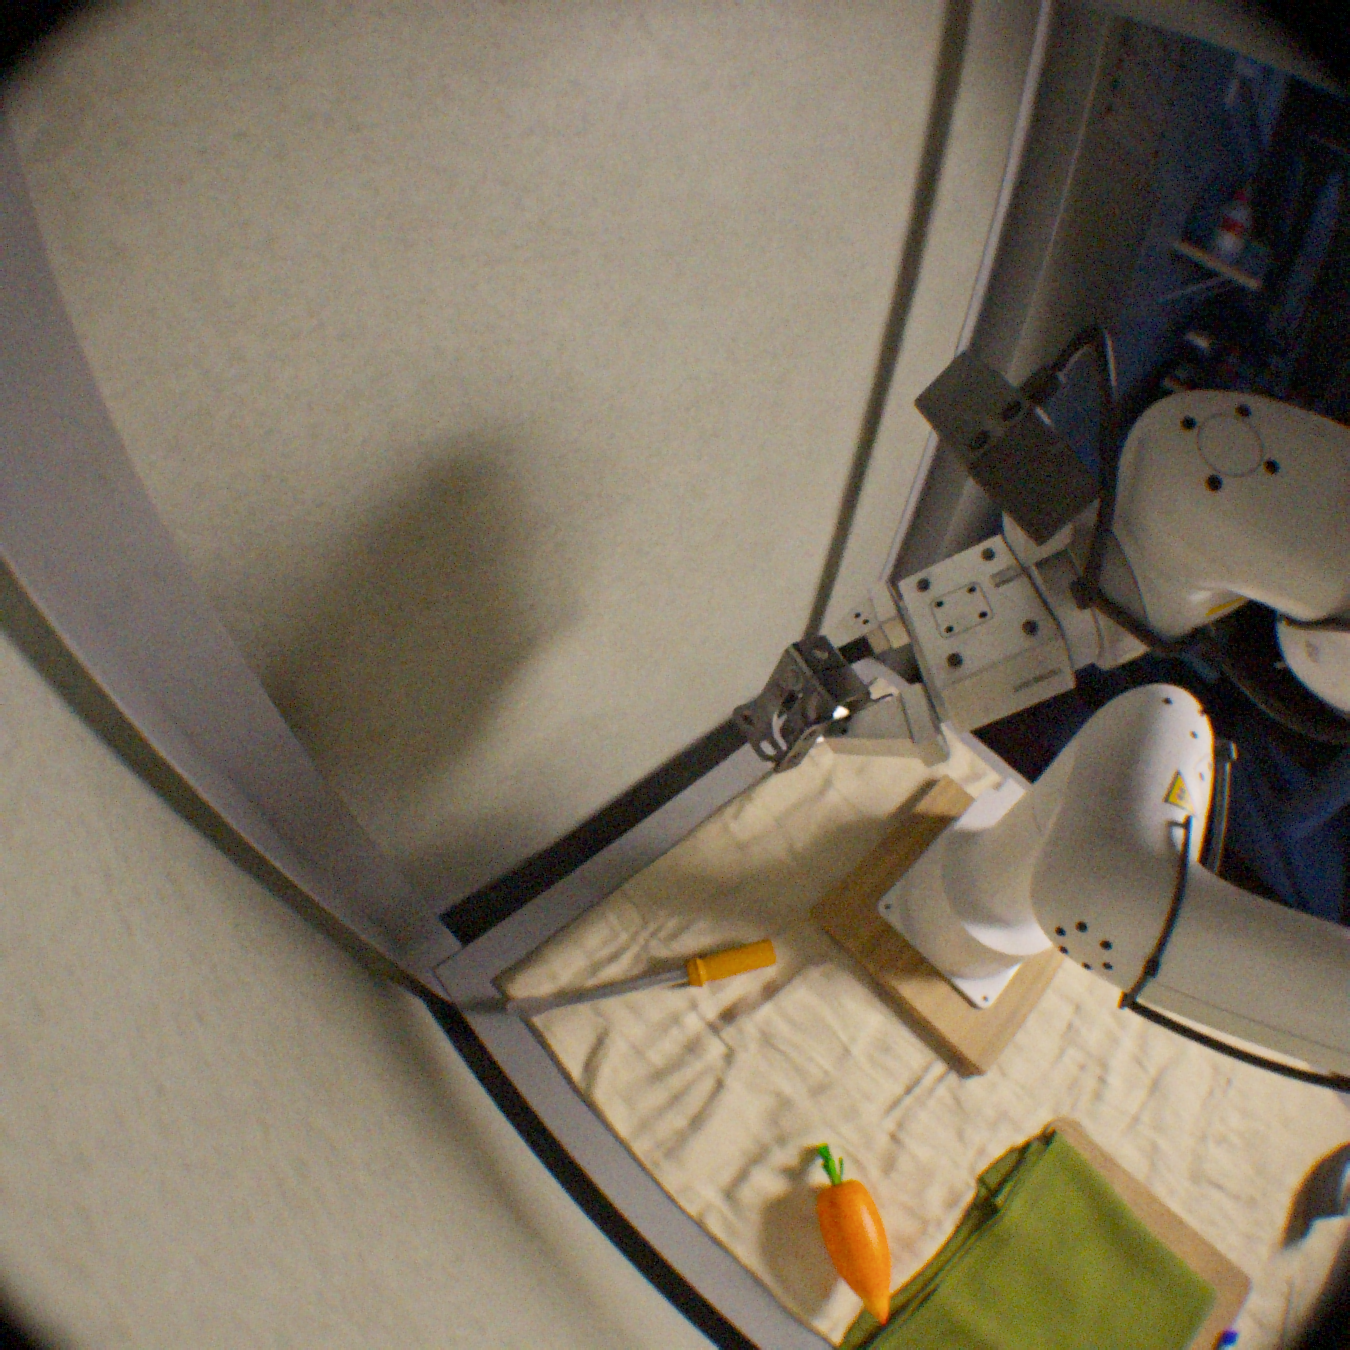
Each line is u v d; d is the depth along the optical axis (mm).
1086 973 447
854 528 586
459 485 267
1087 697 1615
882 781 570
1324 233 1017
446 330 212
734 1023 430
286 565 228
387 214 164
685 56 177
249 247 140
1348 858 1324
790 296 321
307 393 190
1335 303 1934
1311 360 2266
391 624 290
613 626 422
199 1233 62
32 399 91
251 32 89
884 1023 430
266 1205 86
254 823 212
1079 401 917
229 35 86
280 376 178
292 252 151
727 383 339
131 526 132
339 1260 91
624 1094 394
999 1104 383
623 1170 359
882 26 205
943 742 238
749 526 456
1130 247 645
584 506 331
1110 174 455
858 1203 316
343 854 289
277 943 214
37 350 86
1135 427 174
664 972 454
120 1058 77
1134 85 359
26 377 87
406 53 123
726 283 285
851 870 513
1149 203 594
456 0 117
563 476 306
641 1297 270
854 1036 424
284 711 272
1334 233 1686
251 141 116
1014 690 235
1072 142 251
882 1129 377
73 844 103
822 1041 422
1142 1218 300
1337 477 120
